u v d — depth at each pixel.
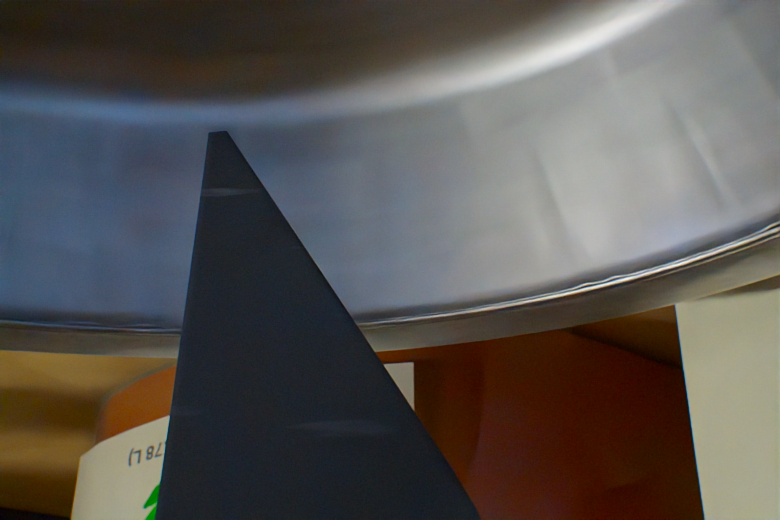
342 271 0.241
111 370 0.390
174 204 0.245
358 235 0.241
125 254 0.243
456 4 0.227
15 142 0.241
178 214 0.245
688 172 0.215
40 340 0.243
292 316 0.100
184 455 0.089
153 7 0.228
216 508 0.085
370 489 0.085
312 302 0.101
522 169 0.232
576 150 0.227
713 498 0.255
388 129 0.242
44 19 0.231
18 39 0.236
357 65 0.241
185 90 0.246
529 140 0.232
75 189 0.243
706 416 0.261
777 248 0.209
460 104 0.238
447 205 0.237
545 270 0.229
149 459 0.360
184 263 0.243
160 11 0.229
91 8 0.228
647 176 0.219
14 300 0.238
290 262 0.105
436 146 0.239
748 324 0.256
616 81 0.223
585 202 0.226
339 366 0.095
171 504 0.085
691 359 0.271
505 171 0.233
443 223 0.237
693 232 0.214
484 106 0.236
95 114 0.245
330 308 0.100
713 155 0.212
